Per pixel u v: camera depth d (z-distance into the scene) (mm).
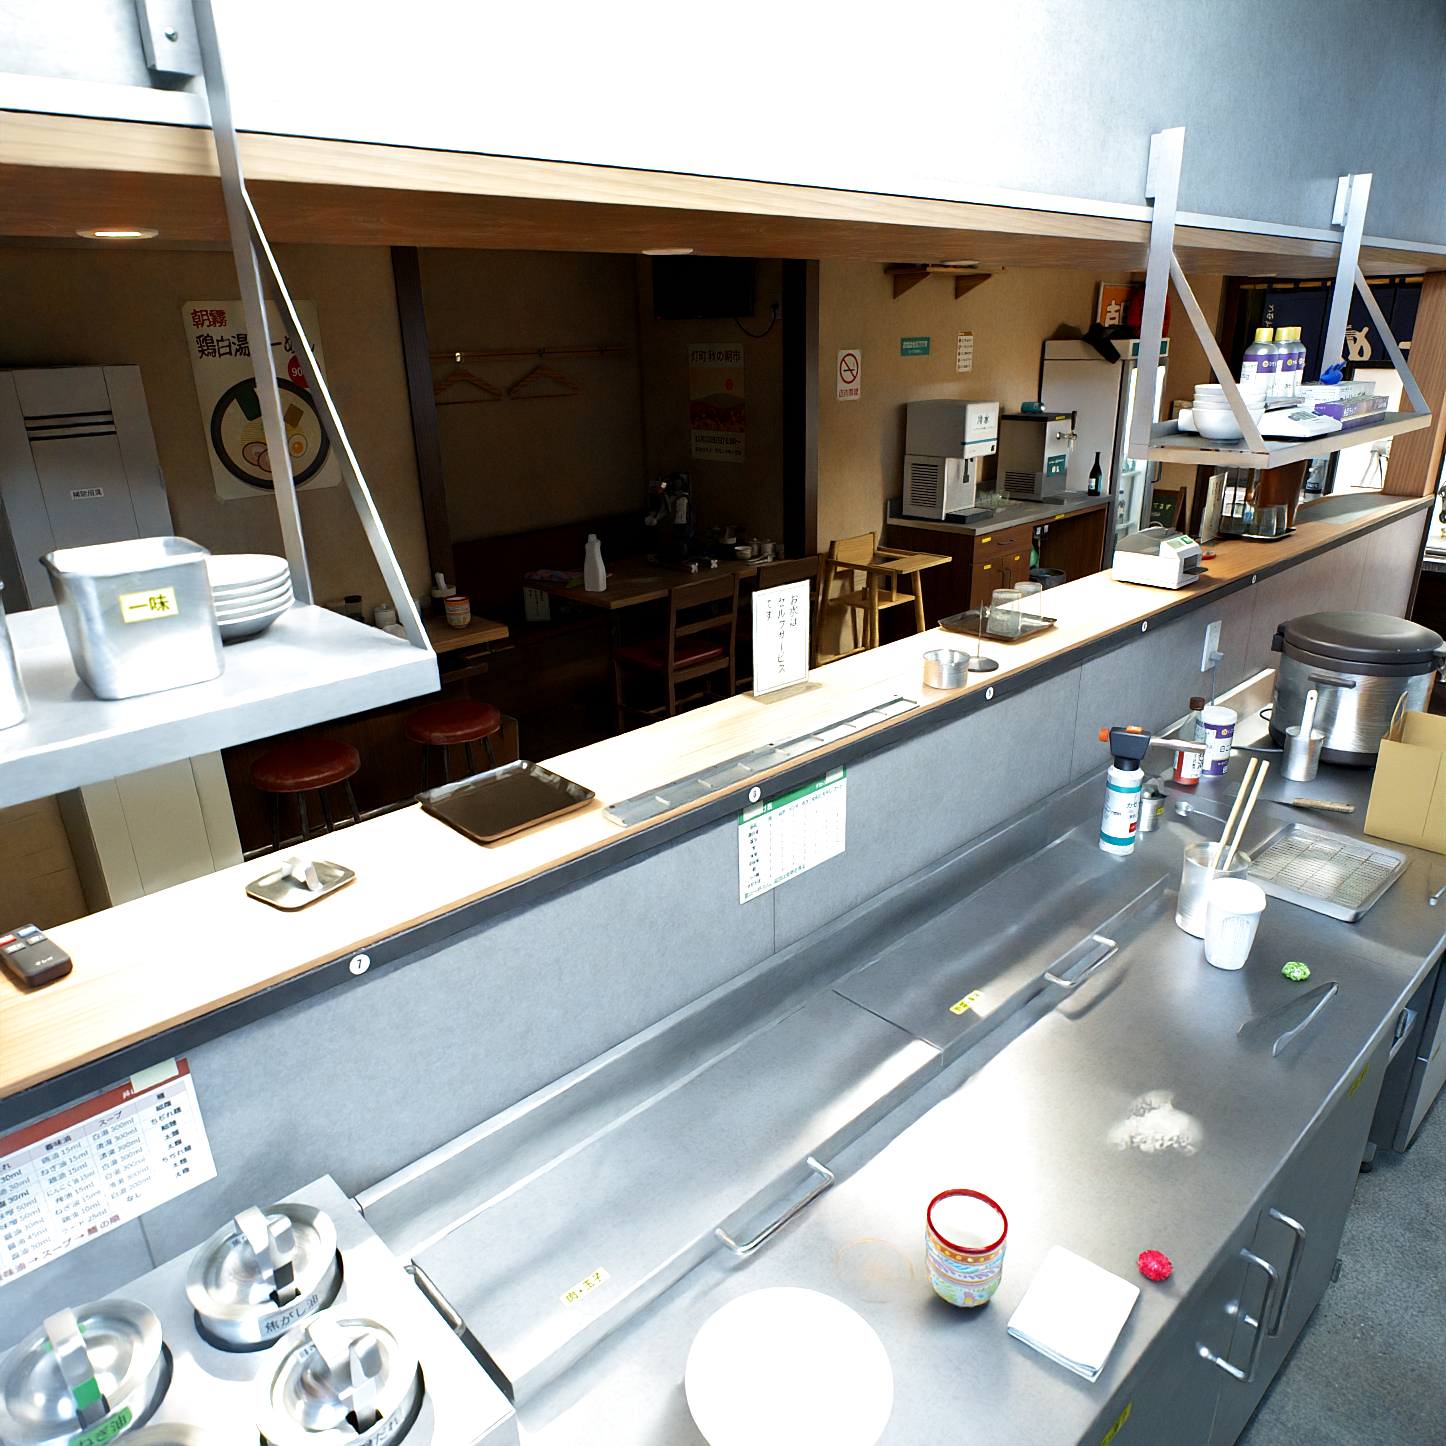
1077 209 1676
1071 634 2102
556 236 1430
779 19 1195
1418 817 2081
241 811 3577
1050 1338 1094
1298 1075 1480
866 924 1754
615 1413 1043
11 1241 940
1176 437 2049
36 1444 798
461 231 1323
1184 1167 1326
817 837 1635
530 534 5498
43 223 1088
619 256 5540
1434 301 3387
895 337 5341
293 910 1162
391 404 3609
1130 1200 1278
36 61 747
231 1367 897
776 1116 1368
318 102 884
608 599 4604
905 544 5597
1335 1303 2024
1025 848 2090
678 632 4519
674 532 5137
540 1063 1345
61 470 2605
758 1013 1605
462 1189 1274
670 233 1437
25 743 621
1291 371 2187
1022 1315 1118
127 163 791
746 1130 1345
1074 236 1696
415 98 938
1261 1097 1440
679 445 5748
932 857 1895
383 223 1204
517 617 5499
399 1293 964
